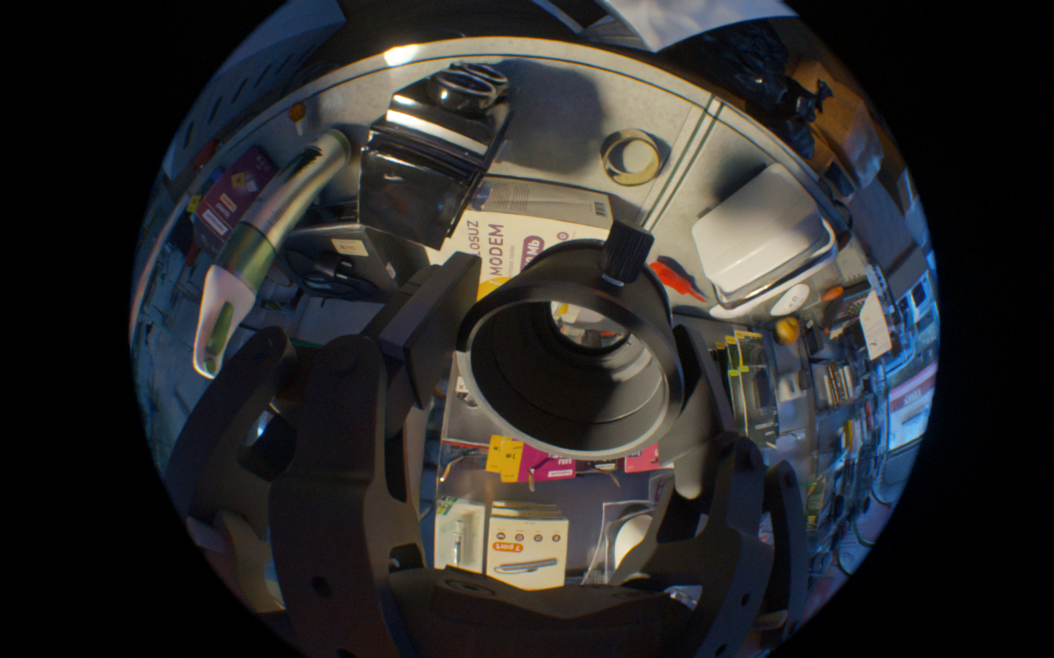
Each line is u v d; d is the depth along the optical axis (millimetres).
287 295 437
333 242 255
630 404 74
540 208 226
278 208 116
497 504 298
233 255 82
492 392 77
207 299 64
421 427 376
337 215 234
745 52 210
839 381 390
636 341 83
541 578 192
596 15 391
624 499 355
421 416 384
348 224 230
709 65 359
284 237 135
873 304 209
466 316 57
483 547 298
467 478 351
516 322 93
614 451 64
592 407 85
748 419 277
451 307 52
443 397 376
